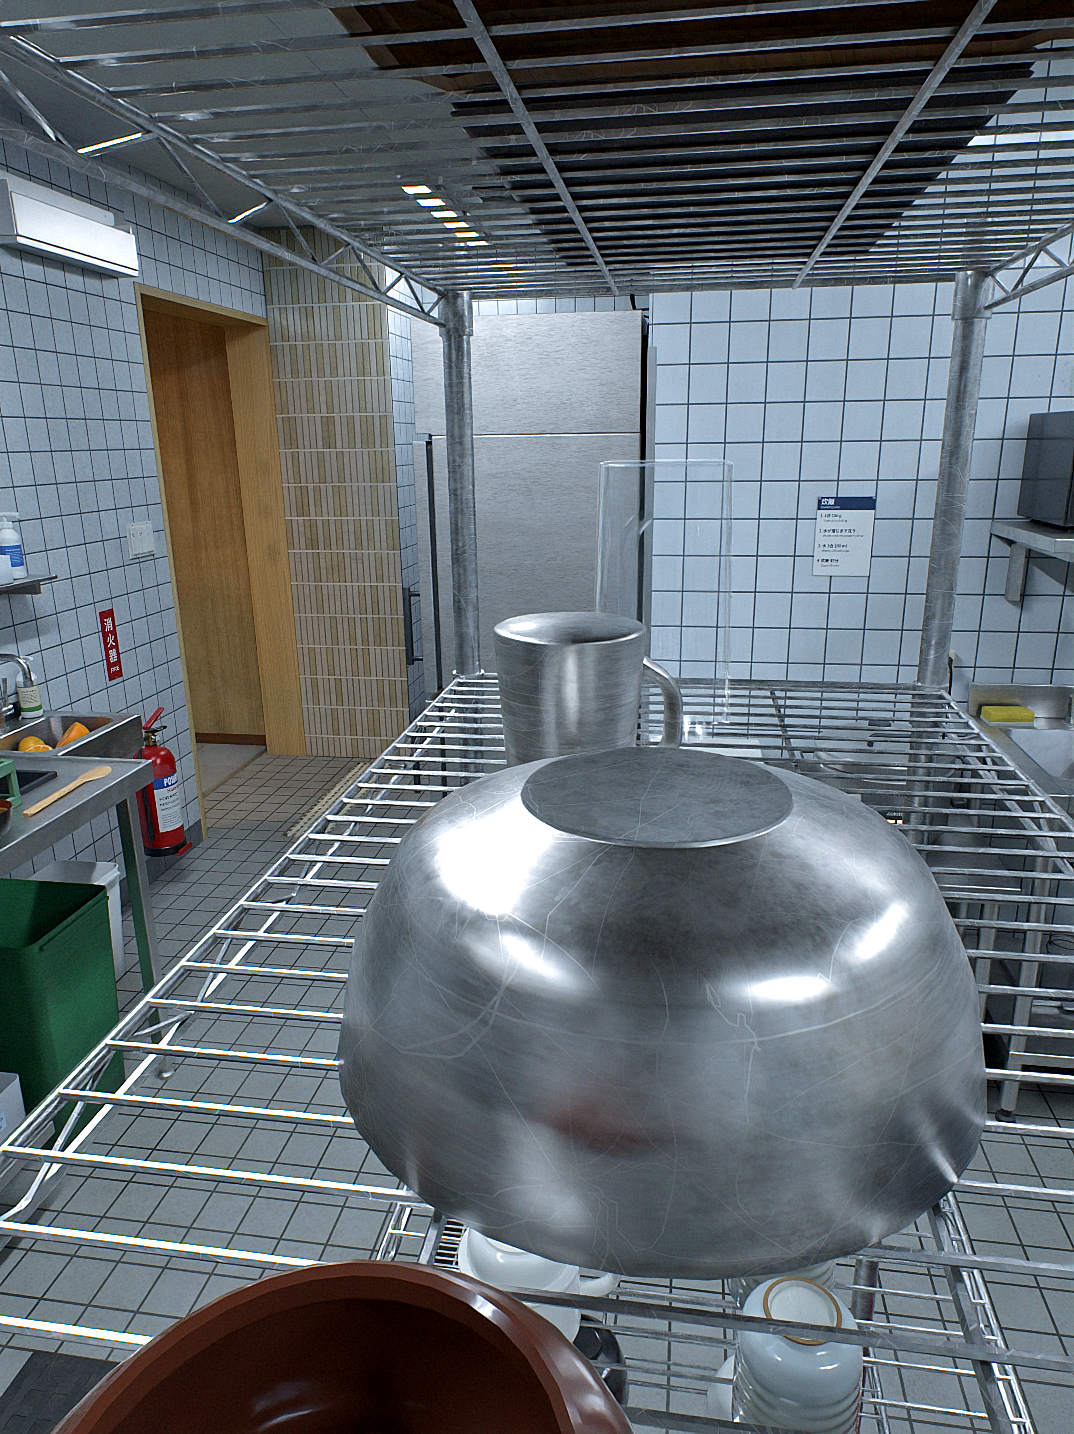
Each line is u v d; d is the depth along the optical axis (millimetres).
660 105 359
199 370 4560
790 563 2502
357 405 4341
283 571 4629
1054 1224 1942
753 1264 252
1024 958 405
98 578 3132
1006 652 2481
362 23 295
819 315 2322
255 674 4976
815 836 309
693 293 2352
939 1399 1594
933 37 313
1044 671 2480
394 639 4640
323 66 2402
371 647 4673
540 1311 605
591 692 529
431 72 319
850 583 2493
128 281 3244
